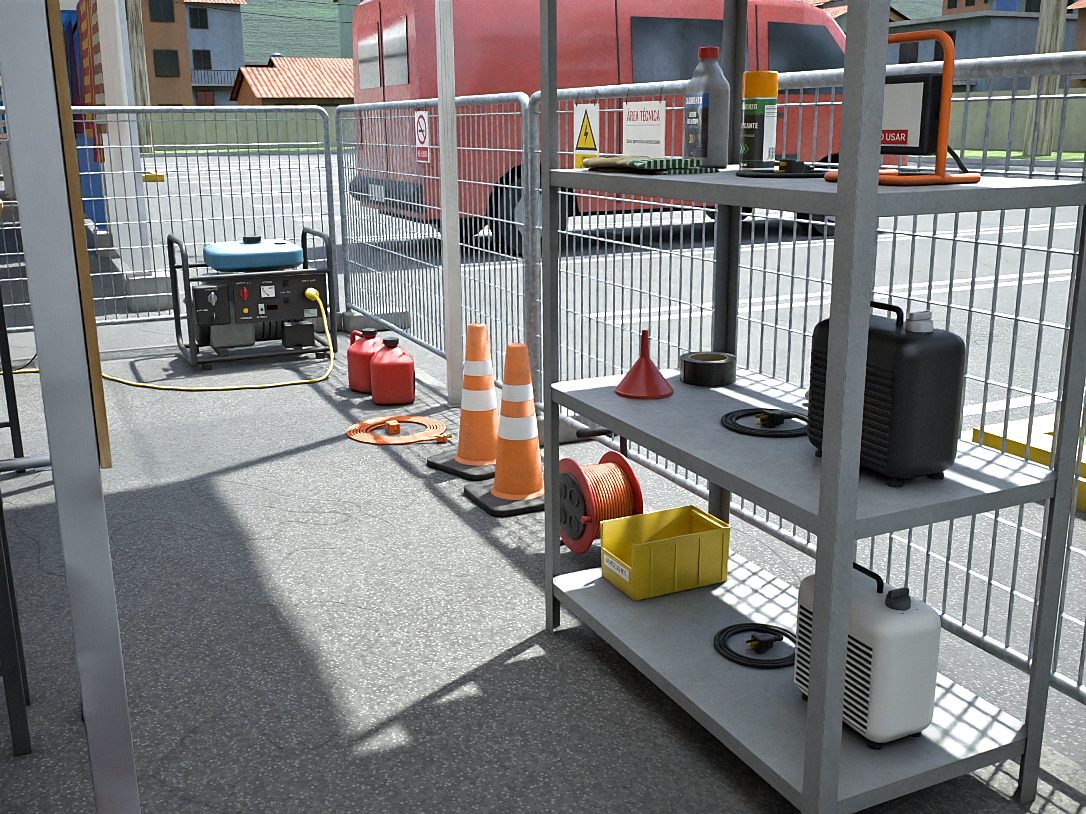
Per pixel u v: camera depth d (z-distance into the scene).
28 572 2.670
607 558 2.273
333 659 2.219
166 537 2.888
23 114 0.793
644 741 1.913
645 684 2.107
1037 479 1.590
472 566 2.678
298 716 2.006
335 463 3.505
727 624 2.090
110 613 0.901
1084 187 1.482
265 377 4.715
